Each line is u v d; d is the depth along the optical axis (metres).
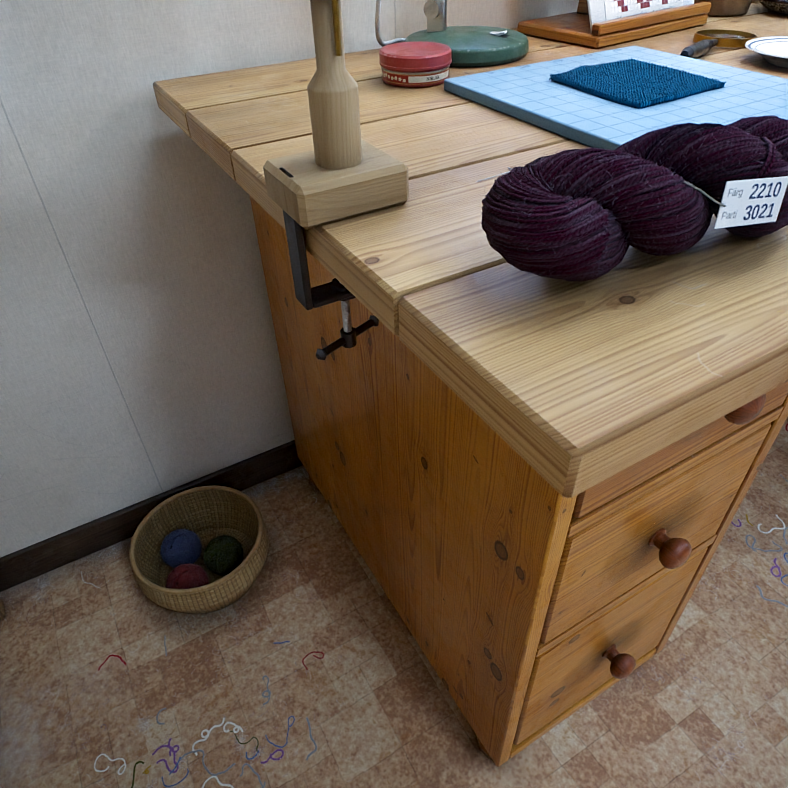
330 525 1.165
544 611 0.553
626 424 0.266
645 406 0.274
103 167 0.794
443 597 0.740
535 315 0.333
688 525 0.631
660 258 0.379
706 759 0.845
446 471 0.601
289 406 1.126
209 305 0.982
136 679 0.947
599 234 0.308
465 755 0.855
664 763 0.842
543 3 0.988
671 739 0.865
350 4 0.838
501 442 0.486
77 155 0.772
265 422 1.183
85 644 0.993
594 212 0.310
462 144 0.549
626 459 0.279
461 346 0.312
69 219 0.808
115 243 0.855
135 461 1.078
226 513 1.149
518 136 0.562
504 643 0.623
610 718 0.888
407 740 0.872
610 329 0.321
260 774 0.842
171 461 1.119
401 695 0.920
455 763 0.848
